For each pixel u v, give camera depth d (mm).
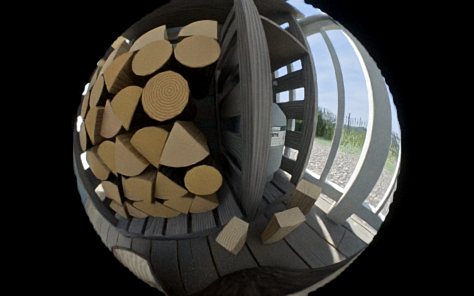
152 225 132
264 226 235
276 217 123
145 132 109
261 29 63
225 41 165
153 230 118
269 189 318
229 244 83
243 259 127
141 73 59
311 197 146
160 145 131
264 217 272
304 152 275
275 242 168
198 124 426
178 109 114
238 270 92
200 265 95
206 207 221
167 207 169
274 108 241
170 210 174
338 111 158
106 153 57
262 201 265
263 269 71
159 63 69
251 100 115
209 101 409
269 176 345
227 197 293
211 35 81
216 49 97
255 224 248
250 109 123
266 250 147
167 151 131
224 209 242
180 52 75
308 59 139
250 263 112
